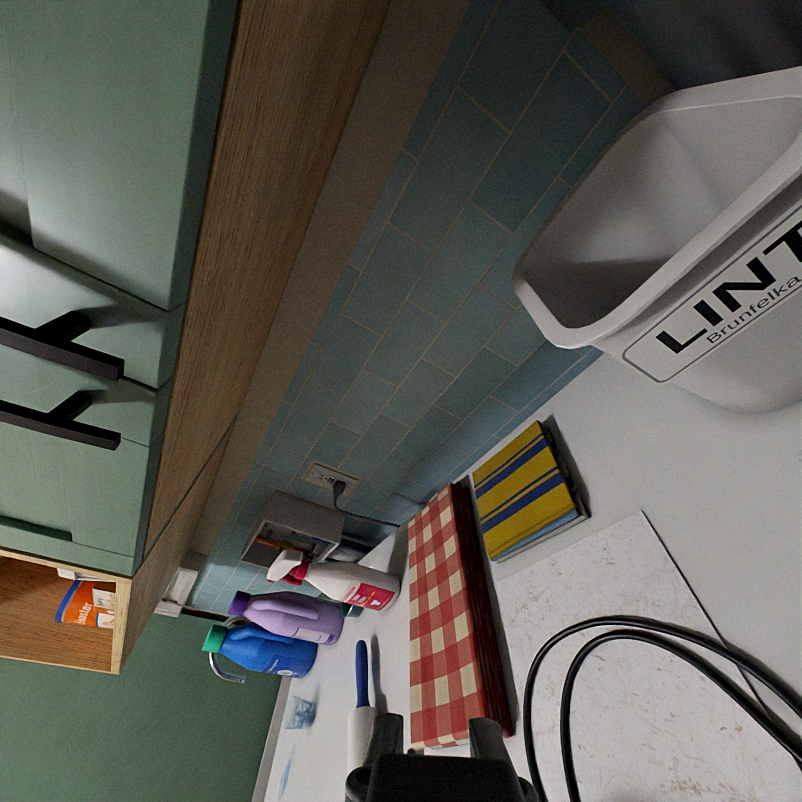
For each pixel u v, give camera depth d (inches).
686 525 11.57
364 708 21.10
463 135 14.84
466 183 15.99
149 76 4.69
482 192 16.20
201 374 11.35
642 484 13.44
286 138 8.71
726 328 8.20
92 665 30.95
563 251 13.11
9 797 37.08
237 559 43.60
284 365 23.34
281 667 33.61
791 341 8.60
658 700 10.21
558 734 12.18
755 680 8.80
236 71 5.31
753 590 9.52
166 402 9.46
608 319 7.85
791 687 8.26
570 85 13.67
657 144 10.49
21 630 30.14
